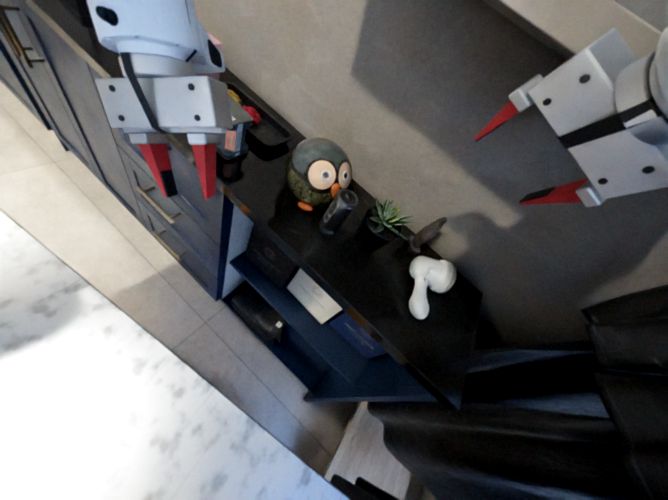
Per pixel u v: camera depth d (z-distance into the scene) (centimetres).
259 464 31.4
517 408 39.9
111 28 19.9
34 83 96.6
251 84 71.8
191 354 103.1
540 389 48.3
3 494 23.1
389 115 53.7
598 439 29.8
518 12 23.2
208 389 33.5
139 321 102.2
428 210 60.1
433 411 51.3
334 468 86.8
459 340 49.9
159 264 117.4
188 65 24.2
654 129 16.2
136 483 26.6
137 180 83.8
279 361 115.2
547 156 42.1
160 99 24.1
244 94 63.7
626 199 39.3
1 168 112.9
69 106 83.9
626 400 28.0
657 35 19.6
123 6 19.4
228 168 50.5
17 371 27.6
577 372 43.1
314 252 47.4
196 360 102.6
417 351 44.4
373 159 61.6
